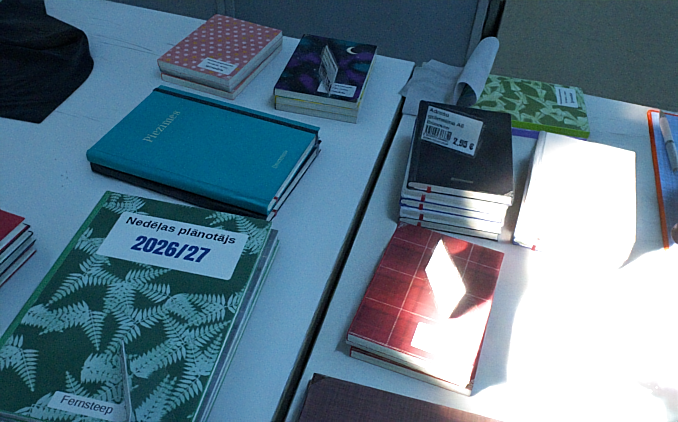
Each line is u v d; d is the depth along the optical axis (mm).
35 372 486
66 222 650
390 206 702
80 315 527
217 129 730
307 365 547
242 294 555
